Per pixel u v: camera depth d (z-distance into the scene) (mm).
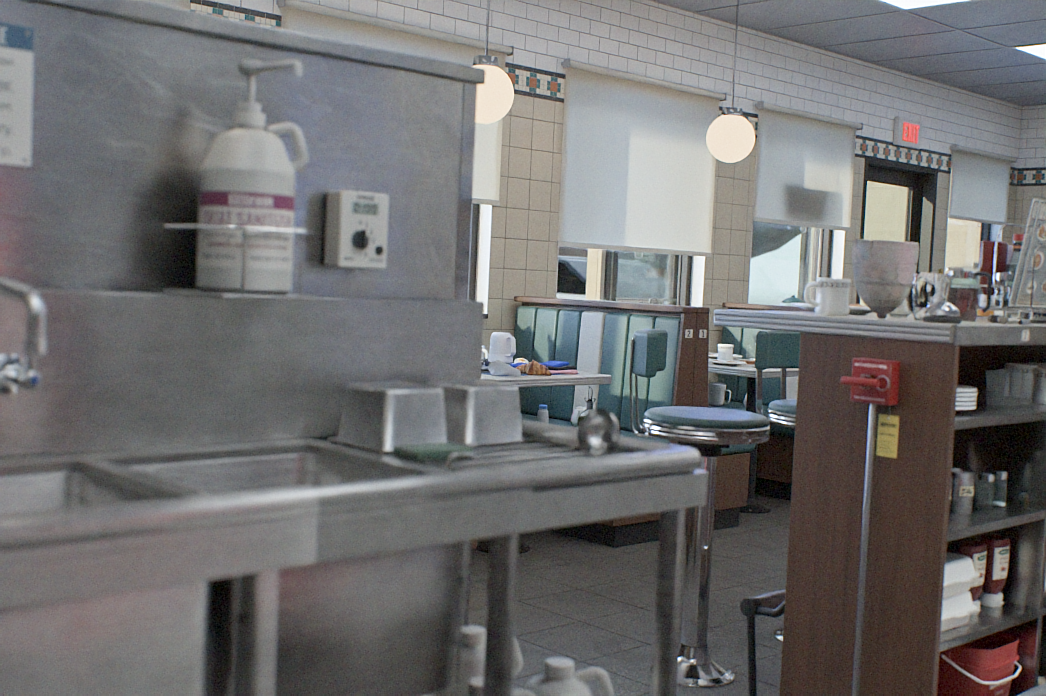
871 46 7845
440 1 5830
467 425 2090
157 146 1936
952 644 2763
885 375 2744
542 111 6335
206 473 1884
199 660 1446
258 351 2012
